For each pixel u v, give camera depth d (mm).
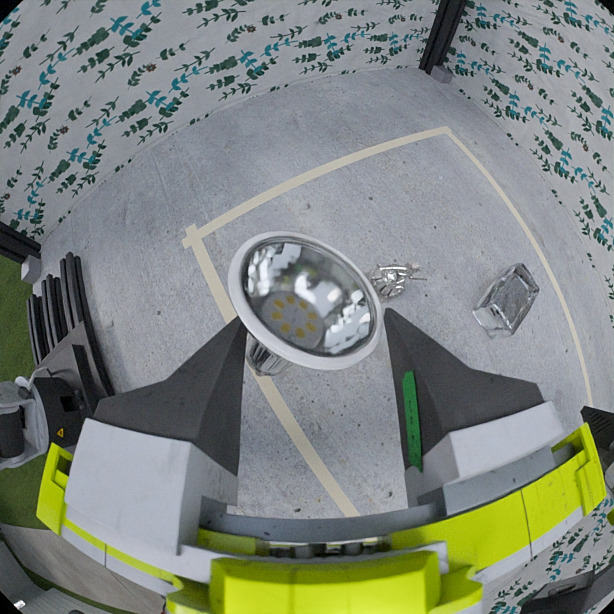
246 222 307
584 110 145
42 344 251
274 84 351
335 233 305
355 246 302
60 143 195
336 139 337
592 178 220
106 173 316
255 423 262
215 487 55
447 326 285
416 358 73
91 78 145
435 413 55
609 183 183
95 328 278
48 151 186
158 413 55
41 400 152
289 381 272
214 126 345
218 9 156
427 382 63
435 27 263
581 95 127
